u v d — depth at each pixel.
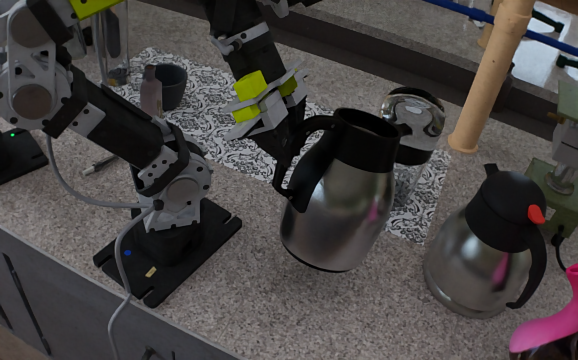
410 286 0.775
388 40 1.444
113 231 0.778
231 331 0.681
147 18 1.311
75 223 0.778
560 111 0.727
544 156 1.083
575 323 0.545
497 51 0.895
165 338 0.714
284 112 0.567
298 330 0.695
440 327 0.725
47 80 0.484
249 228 0.821
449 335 0.717
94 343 0.935
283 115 0.564
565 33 1.679
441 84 1.450
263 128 0.547
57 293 0.865
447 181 0.972
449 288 0.731
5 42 1.096
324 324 0.708
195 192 0.665
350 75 1.214
